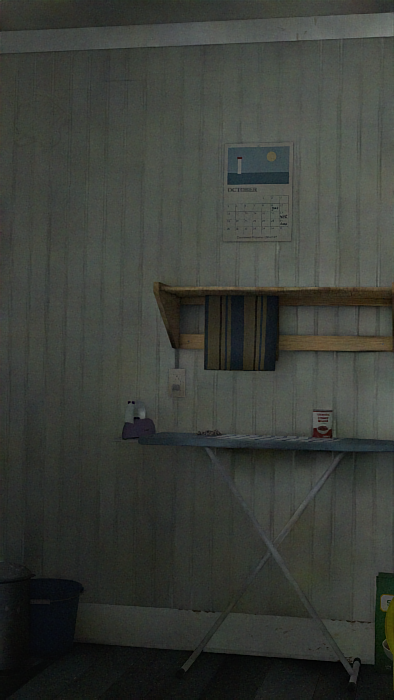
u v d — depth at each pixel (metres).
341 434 4.195
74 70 4.470
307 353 4.232
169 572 4.319
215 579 4.279
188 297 4.318
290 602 4.215
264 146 4.287
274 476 4.244
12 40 4.501
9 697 3.607
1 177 4.522
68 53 4.478
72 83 4.470
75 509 4.408
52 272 4.462
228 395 4.292
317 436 3.991
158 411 4.349
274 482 4.243
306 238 4.248
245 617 4.242
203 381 4.315
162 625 4.304
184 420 4.326
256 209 4.286
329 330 4.217
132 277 4.390
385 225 4.185
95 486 4.394
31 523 4.446
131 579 4.350
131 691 3.705
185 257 4.347
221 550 4.278
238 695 3.686
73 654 4.180
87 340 4.421
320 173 4.244
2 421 4.486
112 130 4.427
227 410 4.291
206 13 4.202
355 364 4.192
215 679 3.874
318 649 4.174
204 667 4.032
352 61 4.232
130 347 4.382
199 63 4.360
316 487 3.999
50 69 4.492
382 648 3.983
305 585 4.205
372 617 4.148
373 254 4.191
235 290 3.925
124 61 4.426
